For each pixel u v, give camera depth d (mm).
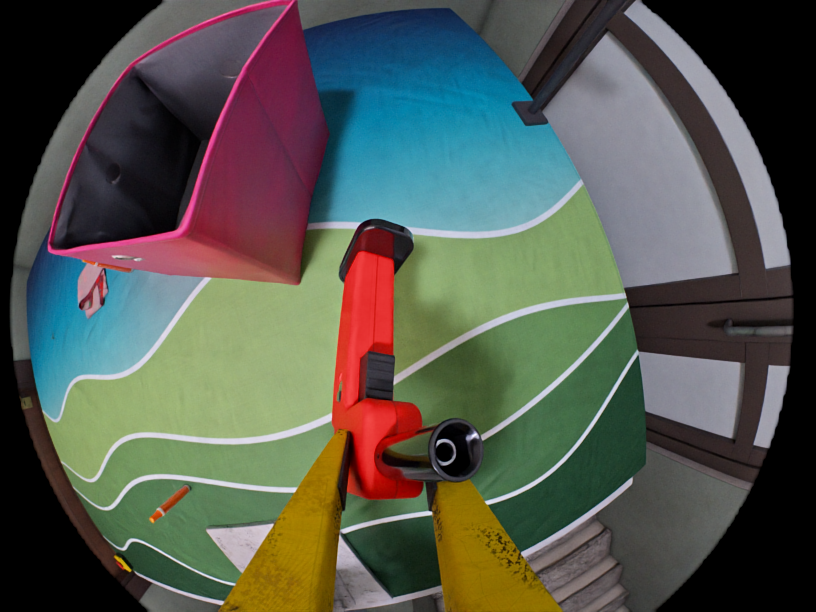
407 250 191
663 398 651
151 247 145
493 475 421
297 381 403
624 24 218
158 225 331
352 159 416
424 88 429
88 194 167
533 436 428
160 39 232
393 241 183
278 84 194
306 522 67
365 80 422
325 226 411
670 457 572
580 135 648
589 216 446
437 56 434
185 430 384
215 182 149
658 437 660
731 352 340
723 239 319
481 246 428
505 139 437
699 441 456
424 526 411
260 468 394
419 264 420
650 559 548
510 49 614
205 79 230
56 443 313
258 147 197
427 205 423
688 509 414
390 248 189
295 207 334
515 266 431
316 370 406
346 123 417
